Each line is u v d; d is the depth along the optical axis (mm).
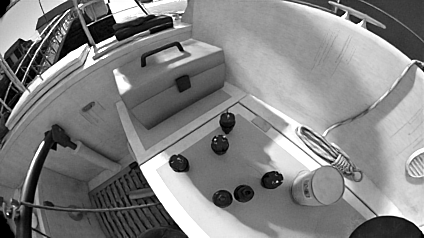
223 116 328
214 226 227
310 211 226
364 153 248
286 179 290
